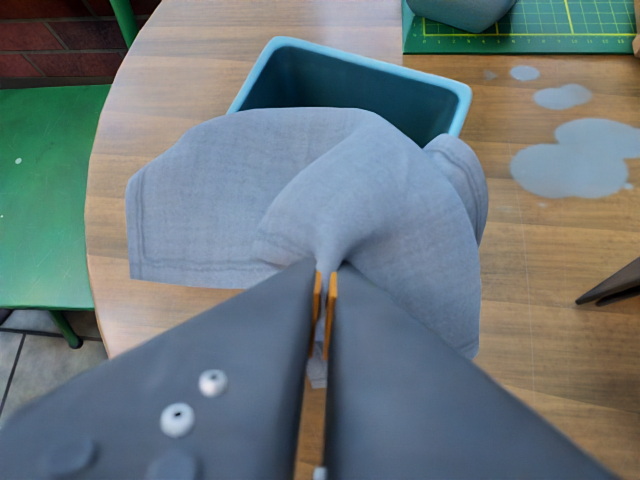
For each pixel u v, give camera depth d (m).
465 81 0.253
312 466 0.185
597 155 0.227
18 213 0.562
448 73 0.257
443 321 0.122
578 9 0.263
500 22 0.264
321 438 0.189
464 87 0.146
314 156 0.148
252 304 0.071
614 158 0.225
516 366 0.192
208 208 0.133
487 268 0.210
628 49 0.248
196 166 0.135
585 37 0.254
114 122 0.267
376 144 0.118
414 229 0.110
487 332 0.199
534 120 0.239
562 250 0.210
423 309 0.118
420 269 0.114
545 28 0.259
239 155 0.140
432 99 0.154
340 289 0.084
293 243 0.107
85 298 0.508
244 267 0.127
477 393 0.051
